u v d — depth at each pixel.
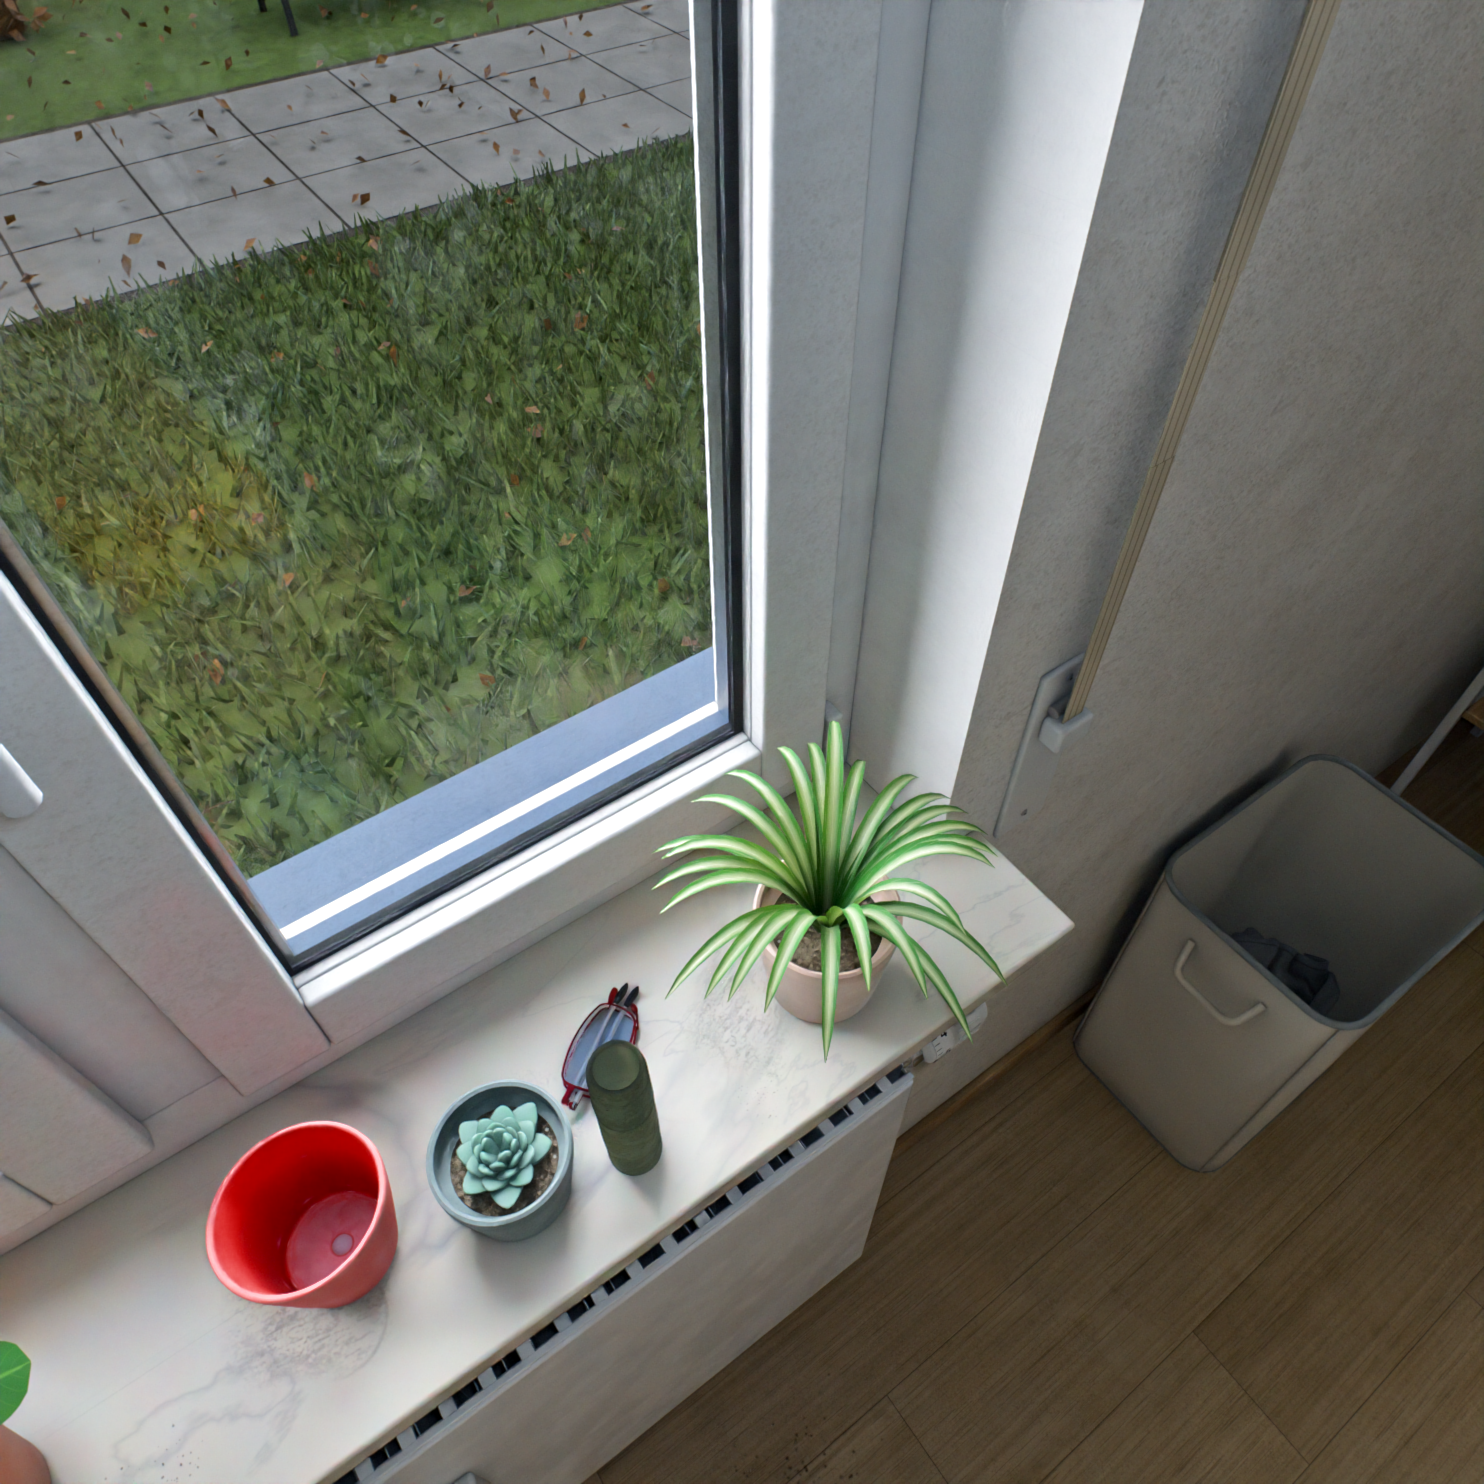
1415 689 1.800
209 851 0.622
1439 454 1.076
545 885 0.803
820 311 0.598
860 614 0.860
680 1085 0.810
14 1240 0.730
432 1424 0.889
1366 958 1.629
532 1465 1.043
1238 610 1.016
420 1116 0.795
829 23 0.489
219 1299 0.716
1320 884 1.638
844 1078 0.813
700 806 0.864
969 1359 1.482
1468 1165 1.649
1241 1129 1.492
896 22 0.533
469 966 0.812
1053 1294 1.534
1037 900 0.914
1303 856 1.640
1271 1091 1.397
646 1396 1.162
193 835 0.607
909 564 0.784
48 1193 0.688
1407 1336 1.499
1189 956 1.393
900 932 0.685
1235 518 0.868
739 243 0.571
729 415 0.647
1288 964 1.639
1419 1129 1.685
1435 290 0.816
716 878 0.726
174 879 0.583
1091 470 0.679
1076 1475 1.396
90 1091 0.658
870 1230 1.590
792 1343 1.495
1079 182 0.518
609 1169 0.770
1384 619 1.371
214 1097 0.761
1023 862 1.119
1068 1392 1.456
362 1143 0.689
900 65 0.550
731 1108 0.799
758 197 0.539
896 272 0.642
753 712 0.847
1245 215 0.559
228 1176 0.673
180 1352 0.696
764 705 0.826
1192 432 0.728
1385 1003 1.259
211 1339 0.701
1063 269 0.550
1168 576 0.863
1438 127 0.664
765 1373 1.471
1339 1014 1.730
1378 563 1.194
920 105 0.578
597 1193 0.760
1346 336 0.775
